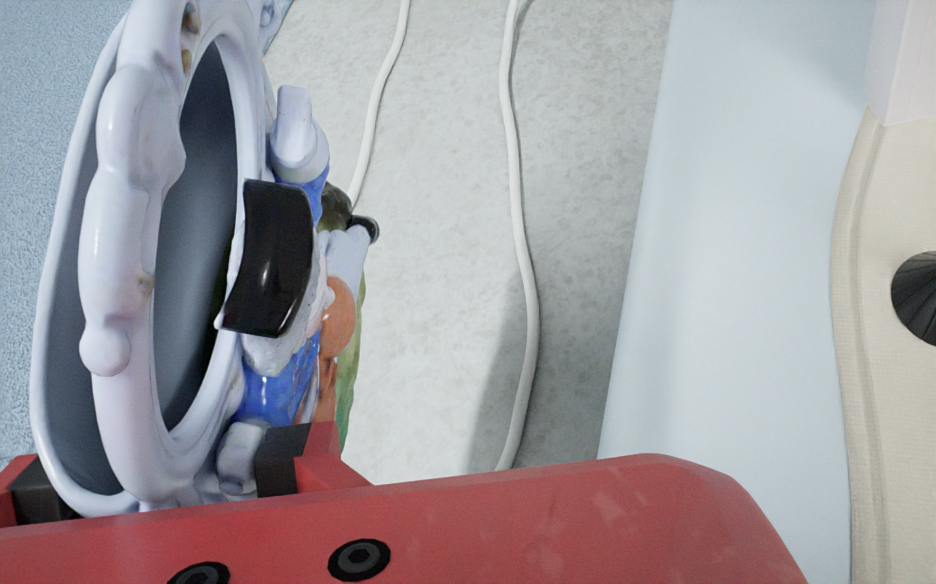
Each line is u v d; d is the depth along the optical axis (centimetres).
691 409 27.3
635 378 28.4
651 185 33.1
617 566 9.8
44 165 57.4
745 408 26.9
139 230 11.1
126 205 11.0
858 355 27.0
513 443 37.7
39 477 15.7
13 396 46.1
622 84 50.0
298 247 16.9
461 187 48.2
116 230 10.9
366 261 46.6
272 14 17.3
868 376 26.5
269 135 19.7
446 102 52.6
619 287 41.9
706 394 27.5
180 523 11.6
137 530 11.6
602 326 40.9
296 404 21.5
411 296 44.5
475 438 39.0
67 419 15.7
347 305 22.2
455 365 41.5
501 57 52.7
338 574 10.2
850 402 26.1
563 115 49.6
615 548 10.2
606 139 47.8
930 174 30.2
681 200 32.2
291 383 18.9
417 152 50.6
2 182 57.4
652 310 29.7
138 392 12.1
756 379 27.4
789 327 28.2
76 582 10.6
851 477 24.9
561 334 41.1
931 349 26.5
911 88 30.7
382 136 52.1
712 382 27.7
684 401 27.5
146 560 10.9
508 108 50.1
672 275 30.3
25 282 51.2
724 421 26.8
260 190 17.2
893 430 25.4
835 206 30.5
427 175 49.3
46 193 55.7
